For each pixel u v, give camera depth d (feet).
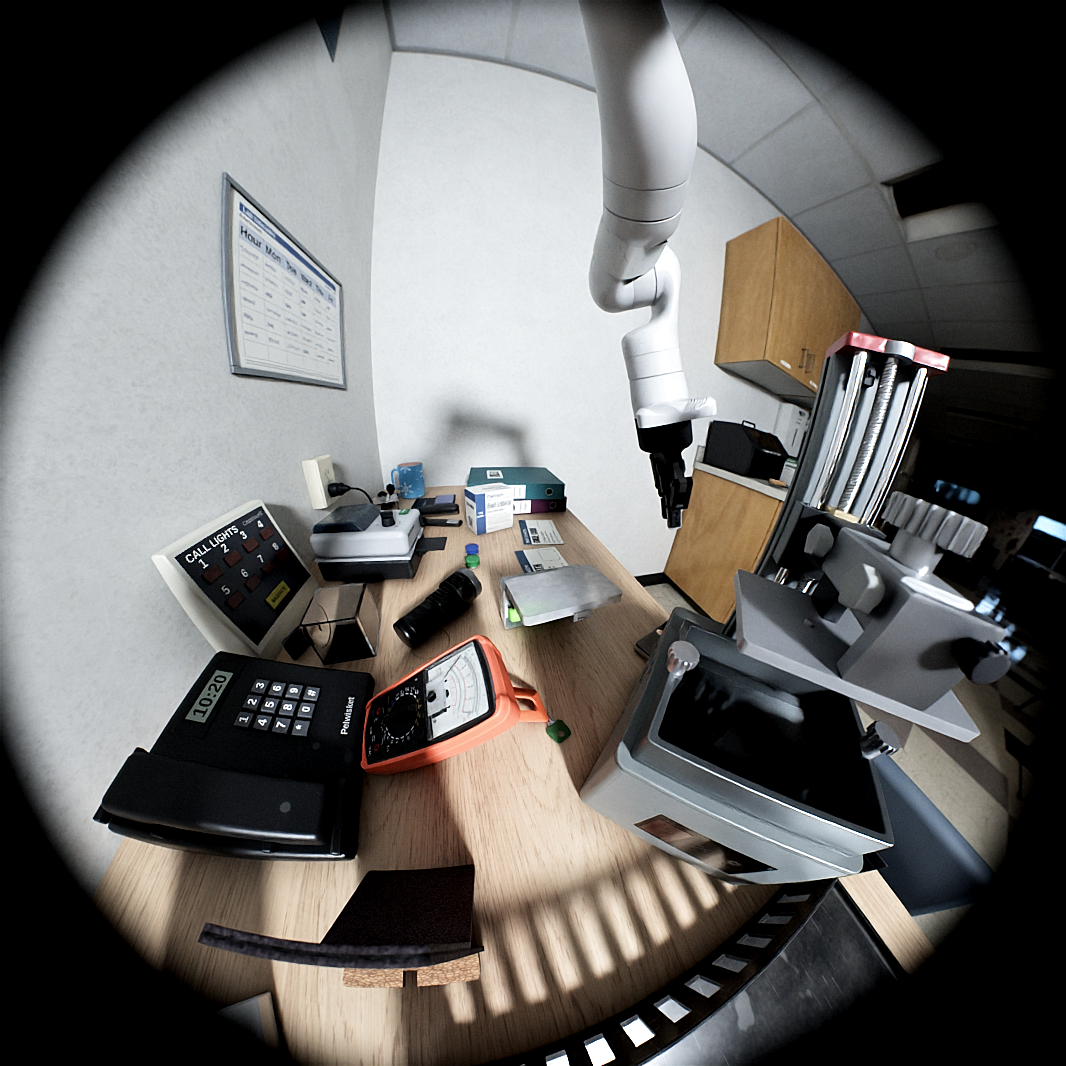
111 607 0.291
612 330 2.993
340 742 0.568
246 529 0.847
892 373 0.197
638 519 4.691
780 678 0.453
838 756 0.268
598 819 0.513
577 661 1.052
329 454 1.833
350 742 0.583
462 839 0.451
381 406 2.822
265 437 1.057
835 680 0.189
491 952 0.228
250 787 0.295
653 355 0.744
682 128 0.167
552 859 0.422
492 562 1.740
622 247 0.479
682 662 0.419
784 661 0.229
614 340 3.072
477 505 1.978
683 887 0.328
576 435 3.666
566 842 0.460
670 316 0.660
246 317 0.711
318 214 0.896
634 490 4.365
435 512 2.162
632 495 4.405
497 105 1.077
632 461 4.085
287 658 0.851
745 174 1.660
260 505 0.961
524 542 2.014
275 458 1.166
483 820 0.503
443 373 2.839
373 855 0.370
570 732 0.760
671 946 0.216
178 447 0.535
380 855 0.375
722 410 3.984
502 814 0.522
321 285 1.230
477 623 1.225
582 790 0.546
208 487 0.705
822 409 0.322
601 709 0.846
